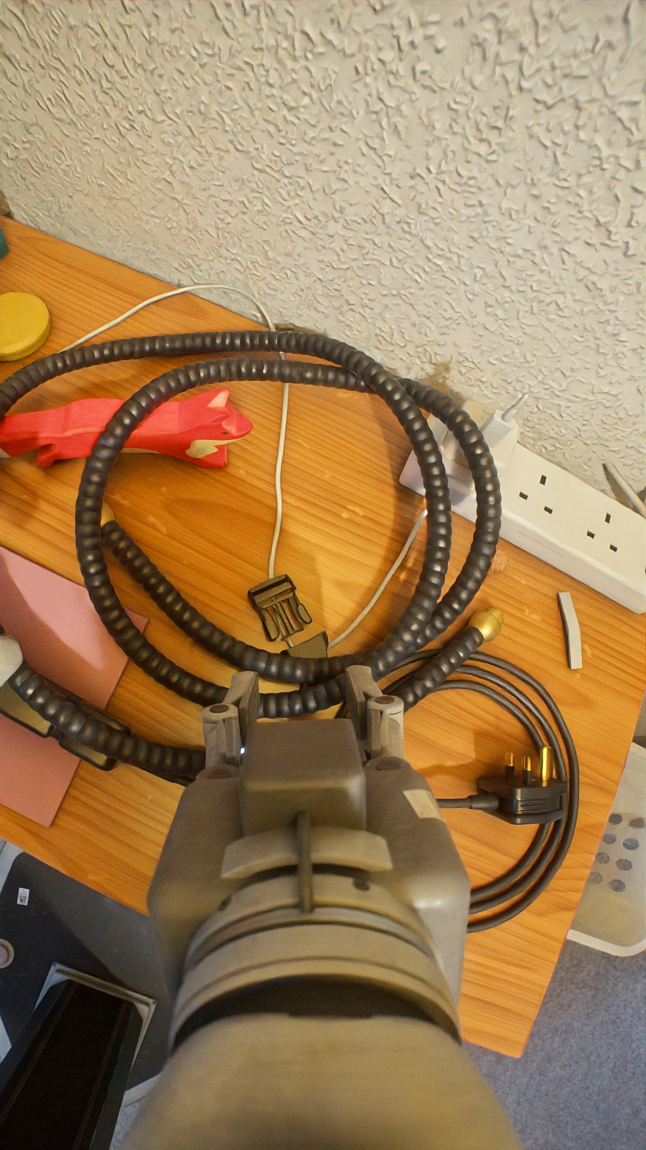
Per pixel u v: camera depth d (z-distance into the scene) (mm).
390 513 397
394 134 266
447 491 336
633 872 738
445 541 331
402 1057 76
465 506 389
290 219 350
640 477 419
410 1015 86
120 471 371
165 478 375
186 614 333
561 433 422
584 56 200
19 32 291
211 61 265
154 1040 724
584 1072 1032
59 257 415
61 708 273
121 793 314
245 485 384
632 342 316
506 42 207
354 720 241
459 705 366
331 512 389
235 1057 75
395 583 383
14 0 276
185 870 121
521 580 401
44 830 300
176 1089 72
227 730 207
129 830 309
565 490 389
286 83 262
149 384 317
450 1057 78
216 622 354
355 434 411
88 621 336
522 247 296
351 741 145
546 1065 1024
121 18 262
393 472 407
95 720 280
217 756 191
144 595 351
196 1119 68
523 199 269
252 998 87
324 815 128
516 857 342
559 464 456
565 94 215
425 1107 71
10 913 742
